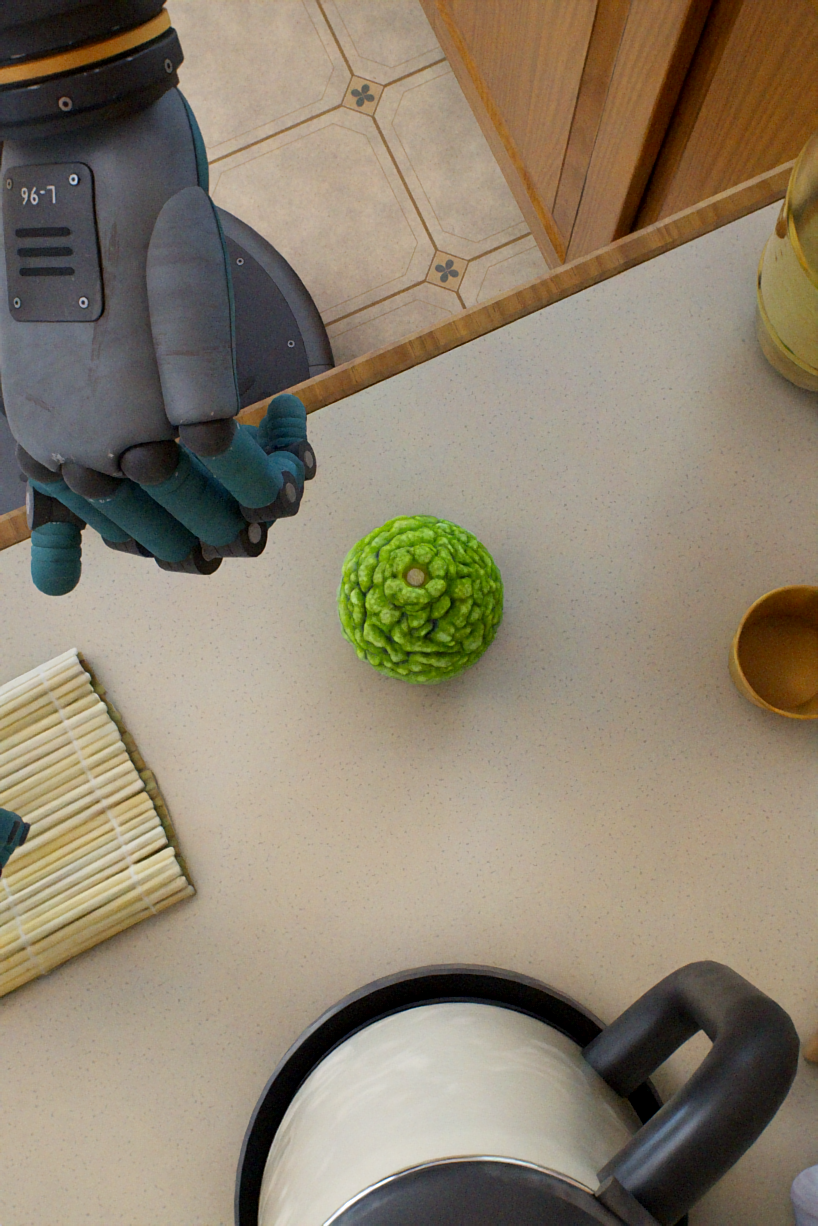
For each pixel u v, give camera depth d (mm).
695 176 1043
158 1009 601
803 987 601
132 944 605
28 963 595
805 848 608
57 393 387
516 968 602
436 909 606
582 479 631
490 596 576
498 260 1602
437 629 567
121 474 397
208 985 602
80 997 602
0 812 481
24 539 631
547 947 603
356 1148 426
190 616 624
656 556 626
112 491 404
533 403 636
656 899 606
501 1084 457
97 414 384
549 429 634
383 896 607
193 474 400
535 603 624
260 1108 573
